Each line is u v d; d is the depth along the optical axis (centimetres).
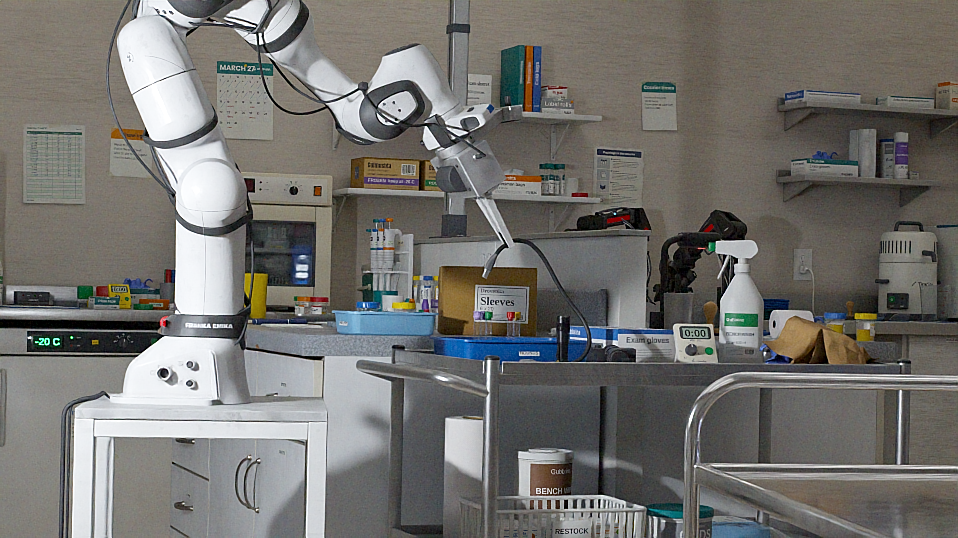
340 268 707.5
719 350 366.3
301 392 371.1
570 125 739.5
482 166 323.2
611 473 381.0
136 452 617.1
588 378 314.9
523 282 387.5
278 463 386.5
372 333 370.8
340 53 707.3
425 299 432.4
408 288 489.1
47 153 670.1
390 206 714.2
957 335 728.0
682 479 388.3
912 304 758.2
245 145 694.9
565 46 738.7
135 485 617.0
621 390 379.7
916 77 793.6
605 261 386.1
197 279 300.0
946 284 771.1
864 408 403.0
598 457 383.4
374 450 367.1
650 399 385.7
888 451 729.0
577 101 740.5
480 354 337.0
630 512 322.3
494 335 387.1
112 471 319.7
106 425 285.4
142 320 614.0
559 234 407.4
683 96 756.3
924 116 779.8
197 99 301.4
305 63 323.4
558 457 345.7
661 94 752.8
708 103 760.2
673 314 413.3
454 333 386.2
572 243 402.2
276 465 388.0
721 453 391.3
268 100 697.7
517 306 387.3
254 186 643.7
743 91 765.6
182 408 288.5
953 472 264.8
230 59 692.9
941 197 798.0
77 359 610.5
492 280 386.9
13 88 666.2
